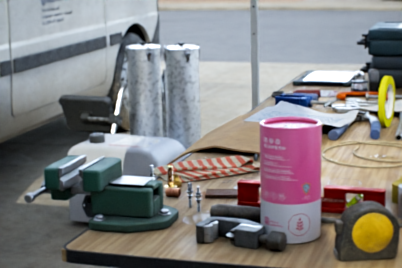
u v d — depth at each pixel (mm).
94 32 4969
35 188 4335
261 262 1119
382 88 1900
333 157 1677
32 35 4264
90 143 3637
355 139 1830
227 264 1116
